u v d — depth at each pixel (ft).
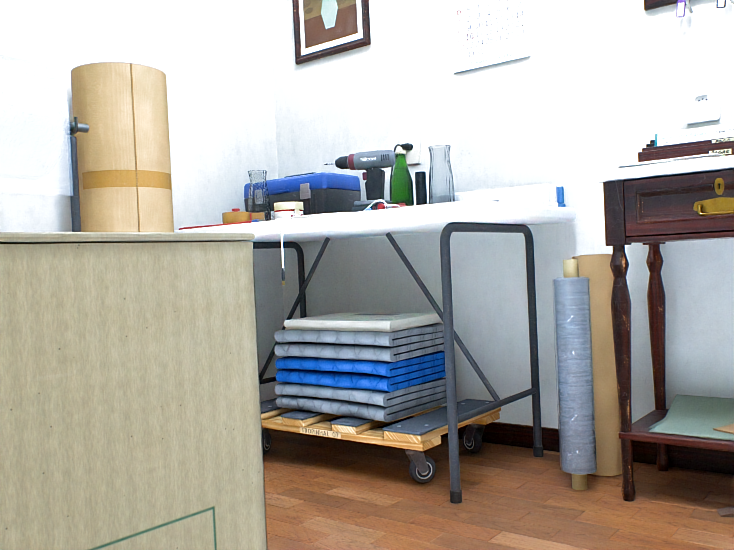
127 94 6.716
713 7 6.286
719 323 6.358
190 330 0.932
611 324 6.392
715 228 5.243
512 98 7.478
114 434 0.848
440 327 7.332
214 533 0.953
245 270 1.003
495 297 7.690
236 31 9.078
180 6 8.403
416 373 6.965
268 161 9.459
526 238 7.110
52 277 0.797
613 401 6.399
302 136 9.287
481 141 7.717
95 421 0.831
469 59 7.728
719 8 6.257
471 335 7.887
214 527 0.953
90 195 6.727
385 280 8.570
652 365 6.521
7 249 0.762
